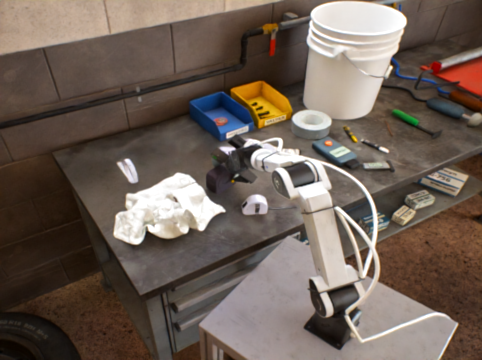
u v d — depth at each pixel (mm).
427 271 2188
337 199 1359
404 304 1059
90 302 2023
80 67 1419
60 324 1940
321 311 911
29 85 1375
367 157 1519
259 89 1780
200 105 1676
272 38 1622
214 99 1697
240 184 1403
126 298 1805
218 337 986
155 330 1325
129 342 1882
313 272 1123
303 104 1771
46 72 1375
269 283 1095
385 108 1755
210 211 1249
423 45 2190
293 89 1859
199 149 1538
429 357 963
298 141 1583
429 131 1633
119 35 1416
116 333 1911
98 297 2043
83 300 2030
